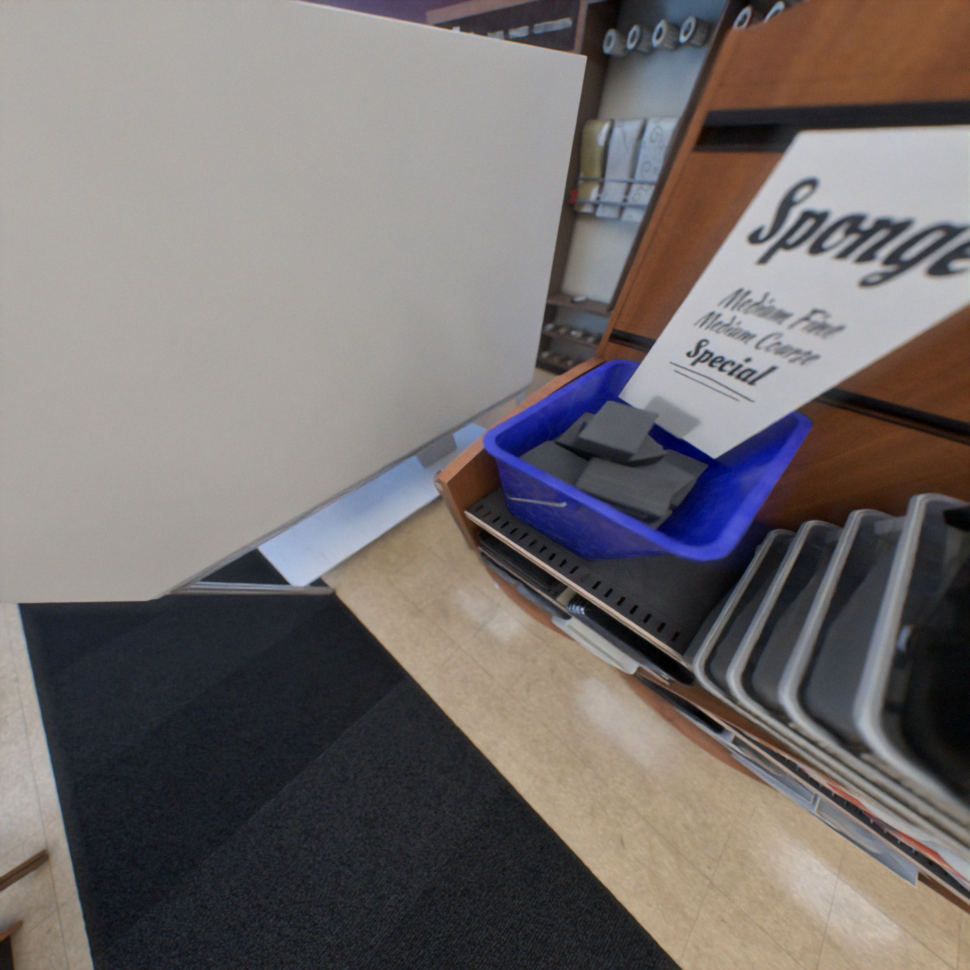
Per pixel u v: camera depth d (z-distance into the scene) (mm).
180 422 427
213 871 814
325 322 467
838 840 844
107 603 1289
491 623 1228
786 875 805
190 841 849
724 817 874
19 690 1092
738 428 310
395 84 337
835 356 225
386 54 317
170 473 468
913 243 176
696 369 320
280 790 914
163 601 1293
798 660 239
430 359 684
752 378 279
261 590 902
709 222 265
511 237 598
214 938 746
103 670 1126
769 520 496
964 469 290
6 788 926
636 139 1226
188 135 270
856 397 297
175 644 1182
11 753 979
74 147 239
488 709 1044
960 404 258
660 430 444
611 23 1089
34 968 724
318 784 922
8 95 210
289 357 467
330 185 359
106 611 1267
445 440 1465
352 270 441
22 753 979
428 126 383
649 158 1255
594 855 830
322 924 758
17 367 296
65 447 362
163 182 278
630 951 729
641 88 1182
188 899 784
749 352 272
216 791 914
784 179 208
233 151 293
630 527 229
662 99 1172
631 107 1236
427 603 1283
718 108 216
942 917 760
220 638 1195
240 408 471
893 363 263
